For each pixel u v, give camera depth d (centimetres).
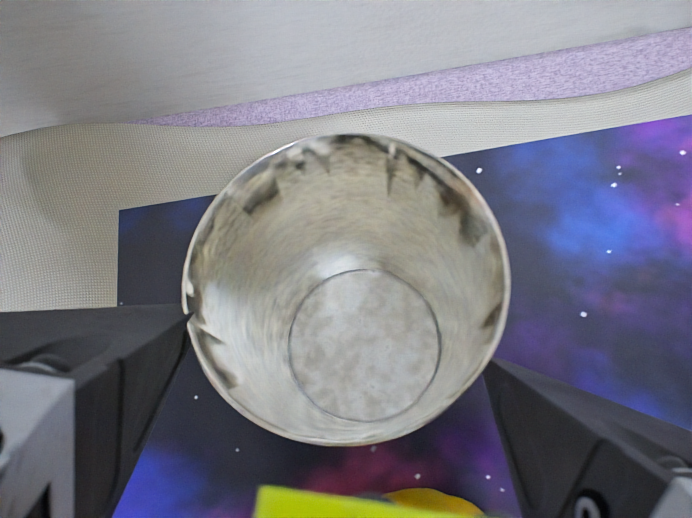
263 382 14.2
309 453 18.3
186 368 19.7
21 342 6.9
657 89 22.4
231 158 22.9
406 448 18.1
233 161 22.8
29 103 29.1
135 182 22.8
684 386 18.1
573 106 22.5
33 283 21.5
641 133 21.7
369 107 23.4
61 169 23.3
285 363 18.4
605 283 19.6
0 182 23.3
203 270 12.0
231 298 13.8
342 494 17.7
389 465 17.9
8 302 21.3
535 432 9.8
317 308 19.8
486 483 17.5
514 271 20.0
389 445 18.2
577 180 21.2
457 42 29.2
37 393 5.3
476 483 17.6
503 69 23.5
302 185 13.8
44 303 21.1
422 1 26.1
